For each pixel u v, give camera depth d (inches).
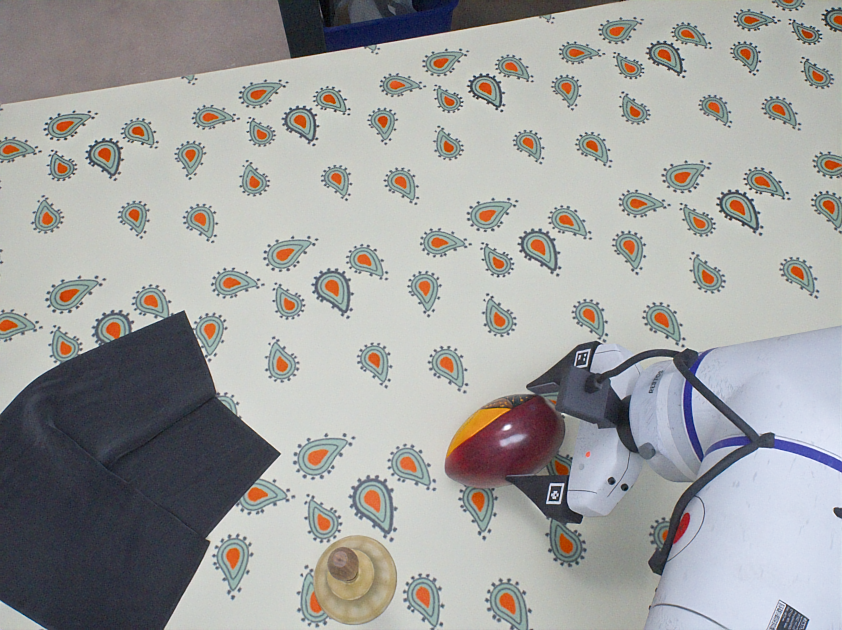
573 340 32.35
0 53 78.53
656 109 37.84
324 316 32.95
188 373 31.77
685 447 19.83
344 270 33.96
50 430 29.99
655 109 37.84
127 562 28.44
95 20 80.54
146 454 30.27
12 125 37.68
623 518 29.06
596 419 22.02
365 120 37.72
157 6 81.42
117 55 78.40
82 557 28.57
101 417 30.96
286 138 37.26
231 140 37.22
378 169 36.39
